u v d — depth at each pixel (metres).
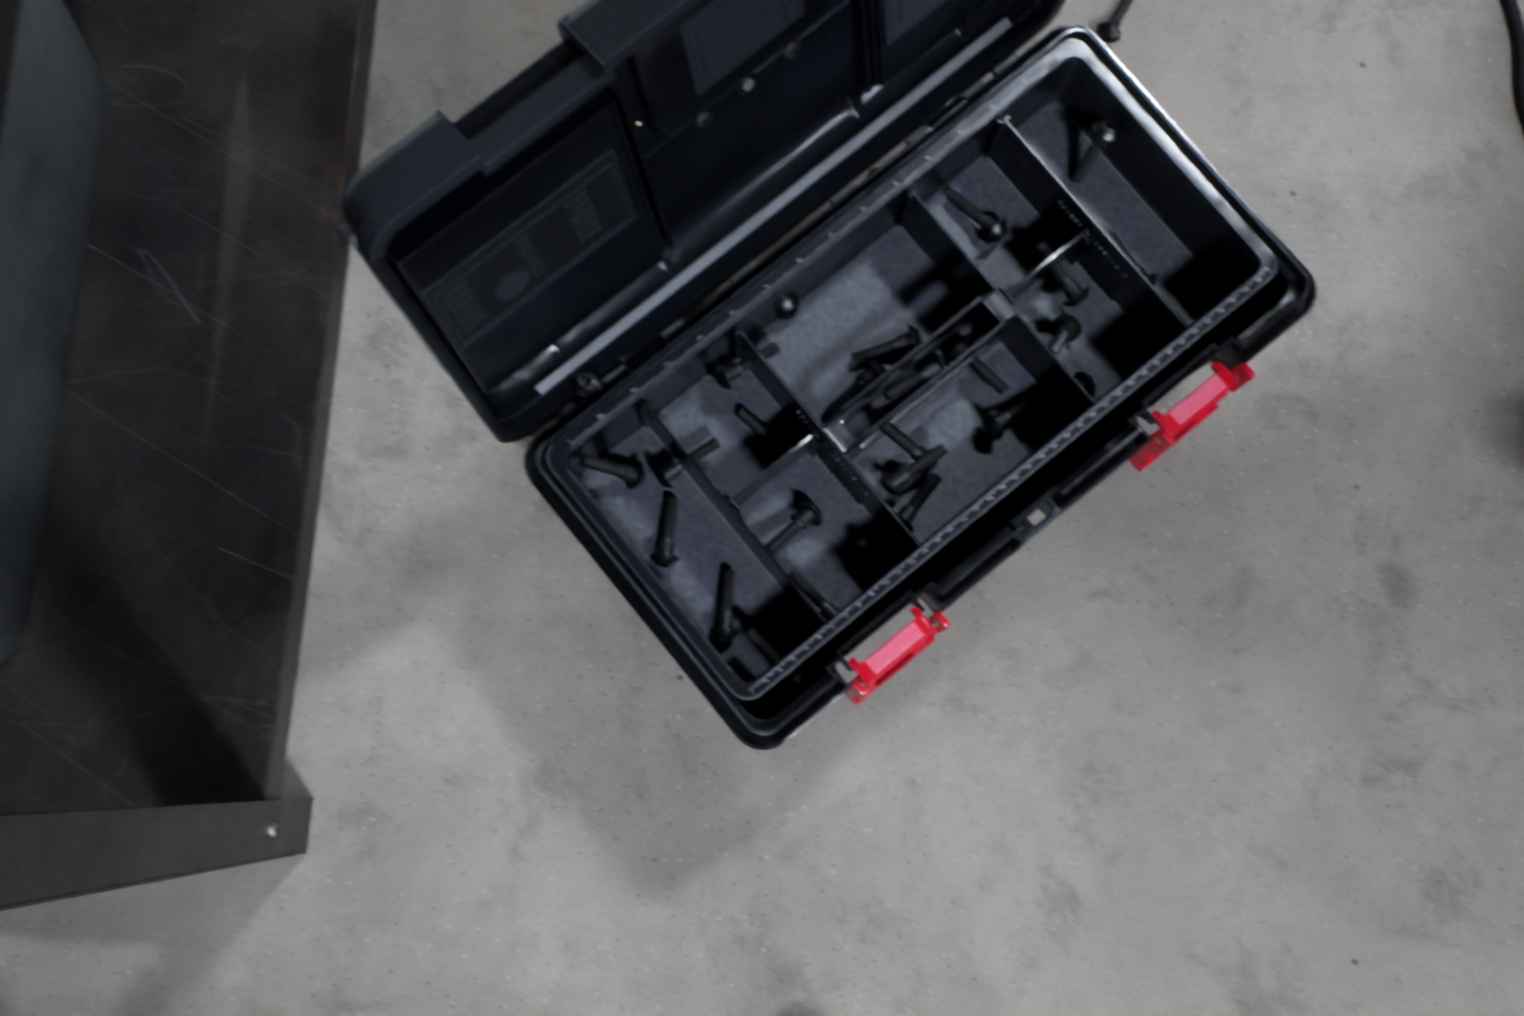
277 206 0.950
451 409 1.034
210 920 0.976
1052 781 1.002
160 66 0.963
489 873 0.985
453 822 0.989
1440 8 1.097
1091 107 0.941
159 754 0.894
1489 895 0.997
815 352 0.938
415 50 1.075
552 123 0.692
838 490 0.924
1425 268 1.066
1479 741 1.013
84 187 0.920
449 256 0.730
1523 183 1.077
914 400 0.934
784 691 1.005
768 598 0.912
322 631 1.008
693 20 0.719
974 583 0.872
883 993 0.978
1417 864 0.999
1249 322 0.951
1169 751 1.007
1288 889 0.995
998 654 1.015
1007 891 0.990
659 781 0.996
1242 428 1.044
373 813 0.989
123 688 0.900
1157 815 1.001
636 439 0.926
